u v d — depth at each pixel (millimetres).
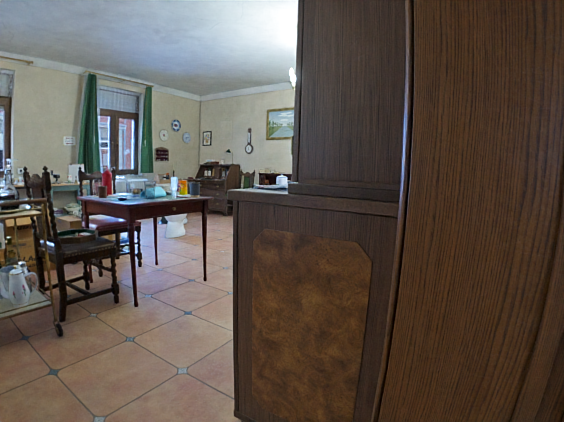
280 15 3115
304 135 765
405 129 481
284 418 884
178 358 1483
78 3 2585
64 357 1362
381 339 704
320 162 750
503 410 423
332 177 738
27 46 3422
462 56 414
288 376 857
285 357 856
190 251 3532
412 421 508
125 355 1459
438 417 482
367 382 732
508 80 385
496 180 411
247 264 894
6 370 1171
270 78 5533
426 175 464
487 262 428
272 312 862
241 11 3033
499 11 374
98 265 2101
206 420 1085
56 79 4271
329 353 779
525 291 401
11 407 967
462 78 419
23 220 2310
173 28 3405
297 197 778
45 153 4316
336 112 715
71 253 1736
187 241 4013
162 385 1266
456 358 462
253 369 926
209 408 1153
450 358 467
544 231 381
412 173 475
